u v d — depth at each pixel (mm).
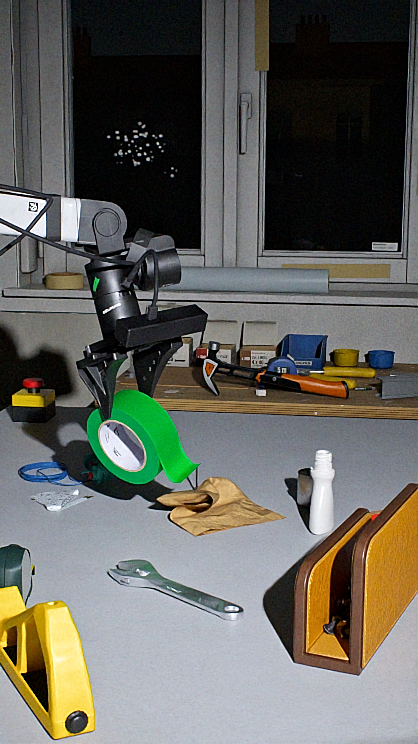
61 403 3115
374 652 1146
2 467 1856
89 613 1260
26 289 3107
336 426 2155
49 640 992
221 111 3061
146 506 1651
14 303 3165
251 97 3037
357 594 1095
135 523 1573
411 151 3005
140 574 1344
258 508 1635
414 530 1269
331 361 3035
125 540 1503
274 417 2228
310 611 1133
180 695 1068
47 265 3216
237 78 3024
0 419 2199
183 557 1440
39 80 3142
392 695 1070
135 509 1637
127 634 1205
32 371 3126
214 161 3089
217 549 1470
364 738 990
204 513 1608
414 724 1015
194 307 1433
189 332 1420
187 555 1447
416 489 1269
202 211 3129
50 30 3092
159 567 1404
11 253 3140
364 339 3033
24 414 2172
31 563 1416
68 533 1530
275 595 1315
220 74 3043
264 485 1761
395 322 3012
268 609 1274
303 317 3047
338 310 3029
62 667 986
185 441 2034
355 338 3036
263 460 1908
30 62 3136
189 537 1516
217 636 1201
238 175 3086
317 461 1525
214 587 1339
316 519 1519
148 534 1527
